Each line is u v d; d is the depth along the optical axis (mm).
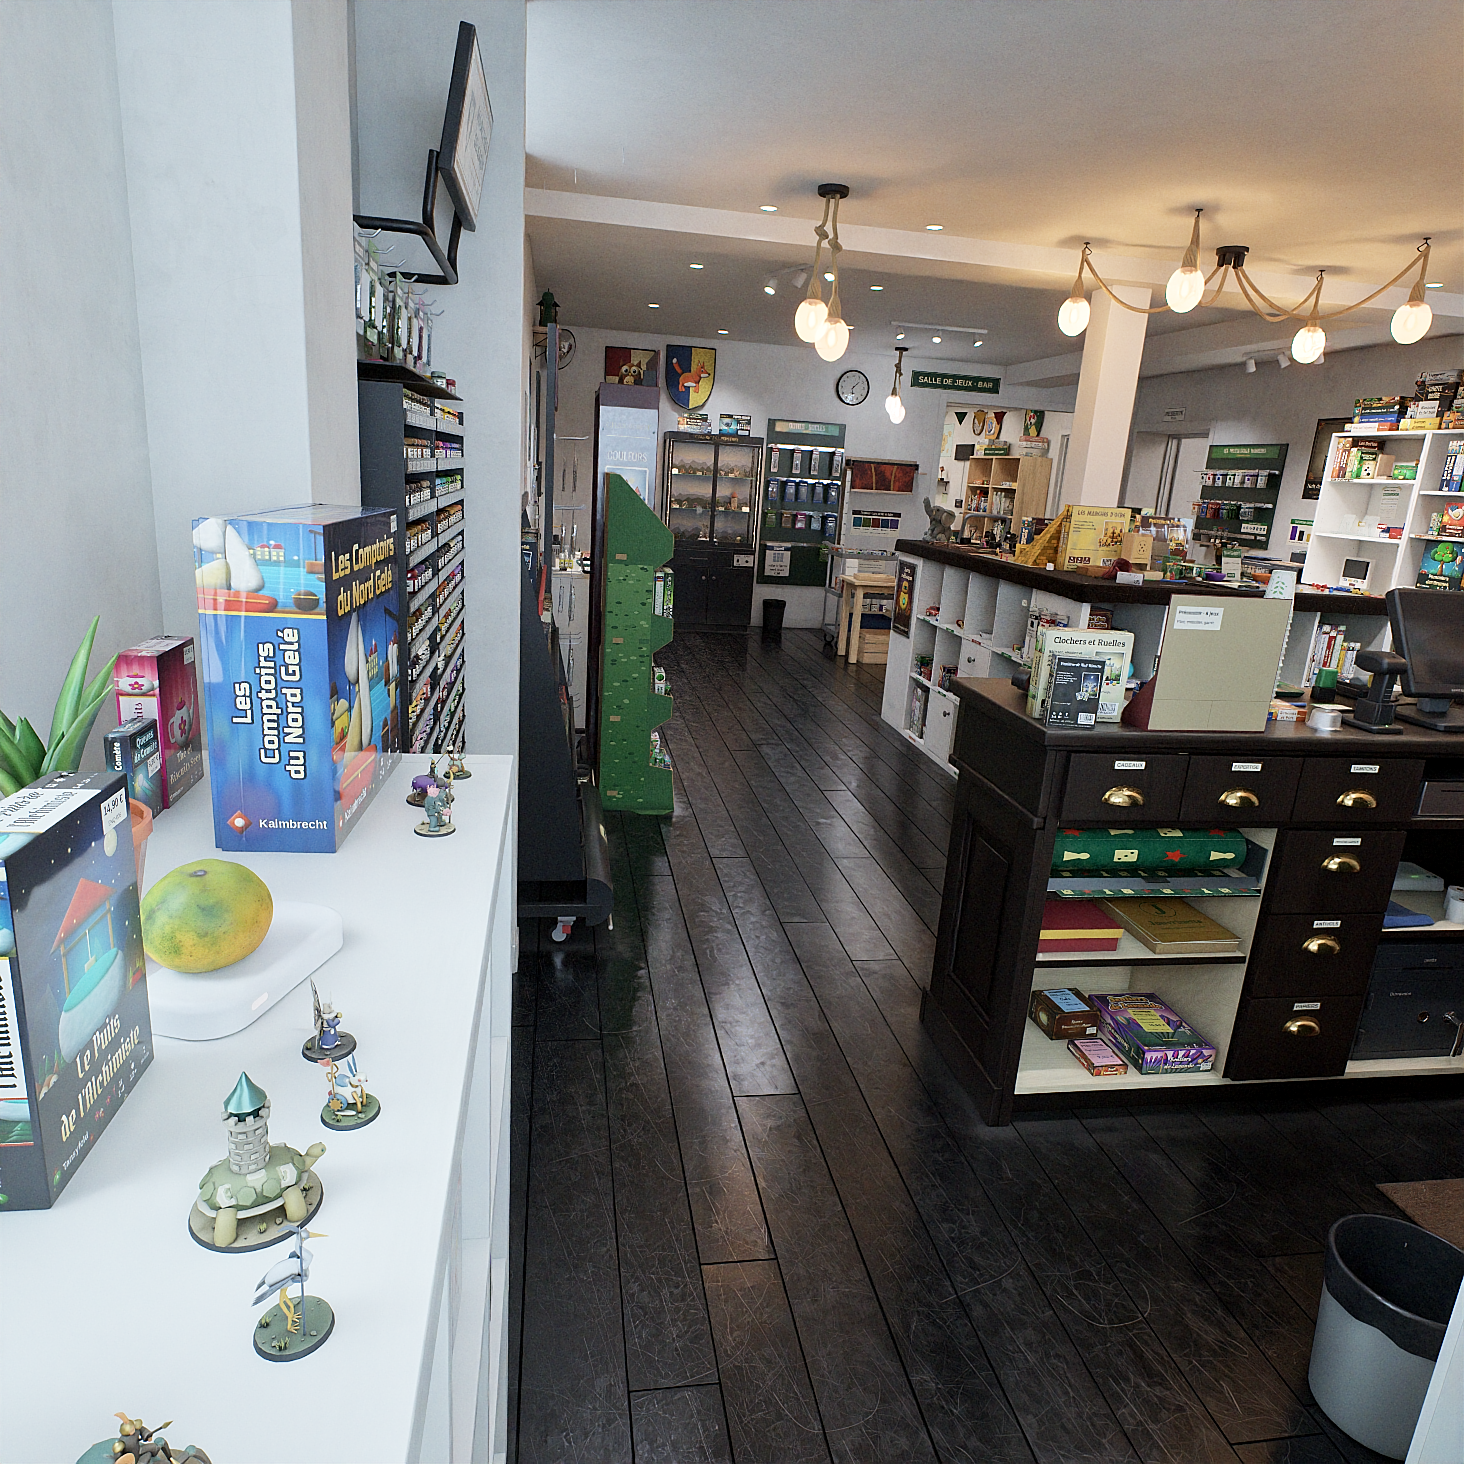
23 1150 460
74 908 486
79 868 491
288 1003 656
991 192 3682
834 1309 1831
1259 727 2199
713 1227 2007
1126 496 9983
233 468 1186
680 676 7216
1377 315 4972
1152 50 2421
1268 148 3032
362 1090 553
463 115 1859
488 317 2459
